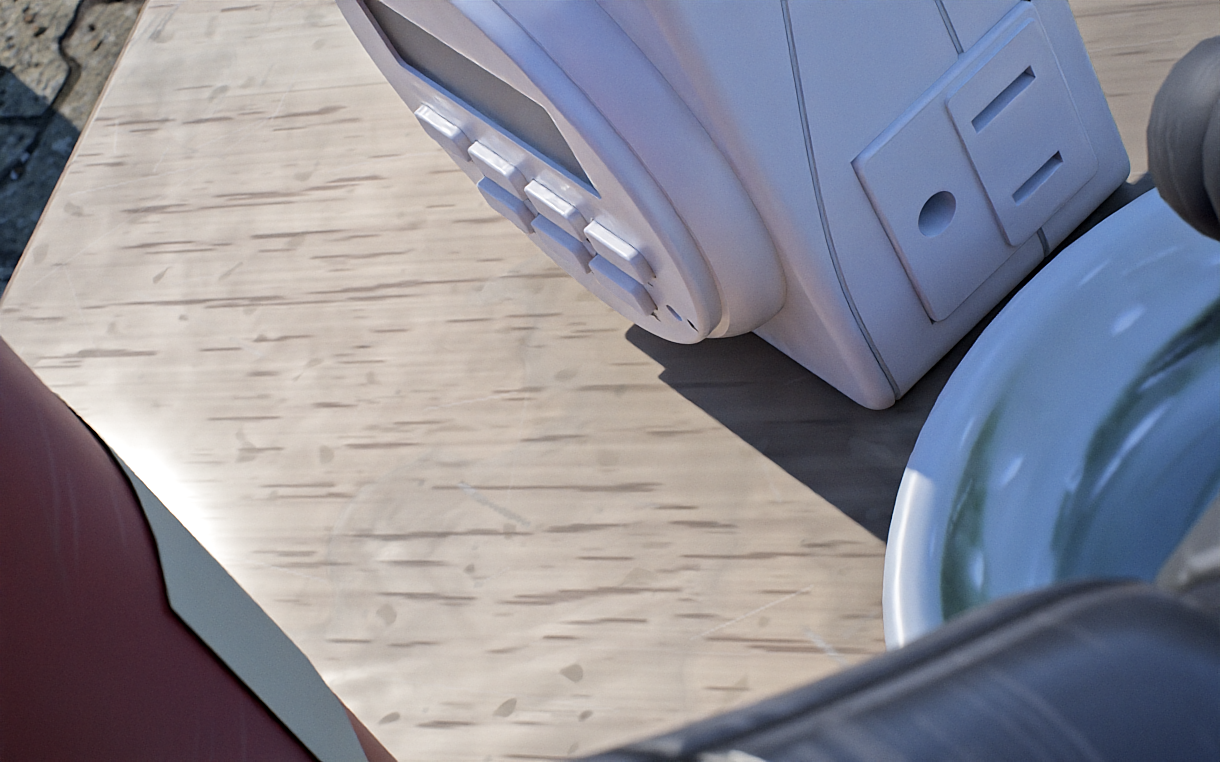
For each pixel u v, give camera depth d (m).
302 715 0.150
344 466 0.317
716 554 0.285
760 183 0.256
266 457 0.324
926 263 0.274
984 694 0.074
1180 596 0.078
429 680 0.291
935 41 0.261
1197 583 0.086
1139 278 0.259
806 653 0.272
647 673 0.279
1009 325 0.257
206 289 0.349
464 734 0.285
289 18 0.378
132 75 0.385
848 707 0.075
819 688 0.077
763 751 0.073
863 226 0.267
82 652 0.126
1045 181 0.278
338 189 0.350
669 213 0.259
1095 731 0.072
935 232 0.273
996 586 0.249
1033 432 0.257
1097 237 0.259
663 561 0.288
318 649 0.301
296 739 0.147
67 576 0.127
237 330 0.341
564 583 0.292
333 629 0.302
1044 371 0.258
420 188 0.343
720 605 0.281
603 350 0.311
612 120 0.253
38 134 1.756
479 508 0.304
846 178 0.262
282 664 0.152
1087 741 0.072
